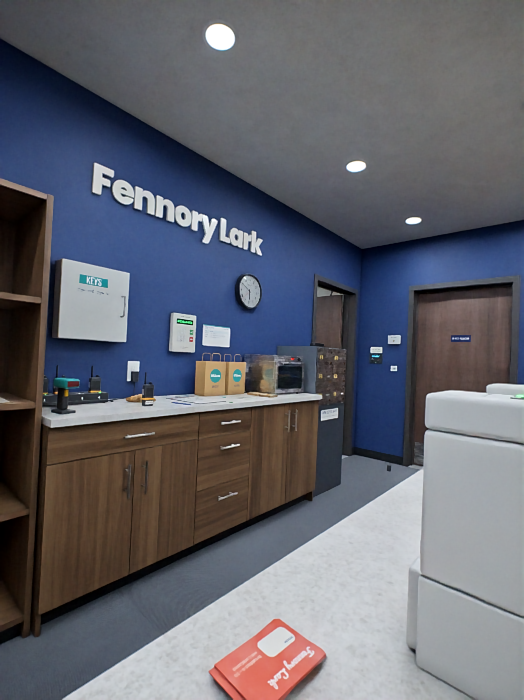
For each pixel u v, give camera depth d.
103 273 2.041
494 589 0.300
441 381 4.105
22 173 1.816
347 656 0.347
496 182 2.872
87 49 1.777
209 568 2.010
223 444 2.219
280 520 2.649
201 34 1.666
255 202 3.133
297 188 3.119
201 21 1.602
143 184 2.322
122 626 1.556
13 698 1.215
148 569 1.931
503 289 3.747
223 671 0.311
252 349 3.144
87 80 1.981
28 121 1.831
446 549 0.325
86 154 2.050
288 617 0.396
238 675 0.307
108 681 0.309
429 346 4.207
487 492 0.306
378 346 4.497
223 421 2.215
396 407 4.315
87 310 1.978
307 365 3.165
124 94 2.075
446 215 3.540
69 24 1.645
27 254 1.643
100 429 1.637
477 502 0.311
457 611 0.317
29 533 1.475
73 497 1.555
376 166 2.716
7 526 1.669
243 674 0.309
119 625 1.561
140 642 1.474
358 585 0.458
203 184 2.694
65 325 1.894
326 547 0.548
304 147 2.514
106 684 0.306
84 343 2.064
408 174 2.810
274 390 2.772
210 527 2.153
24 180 1.823
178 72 1.896
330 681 0.319
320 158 2.642
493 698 0.297
